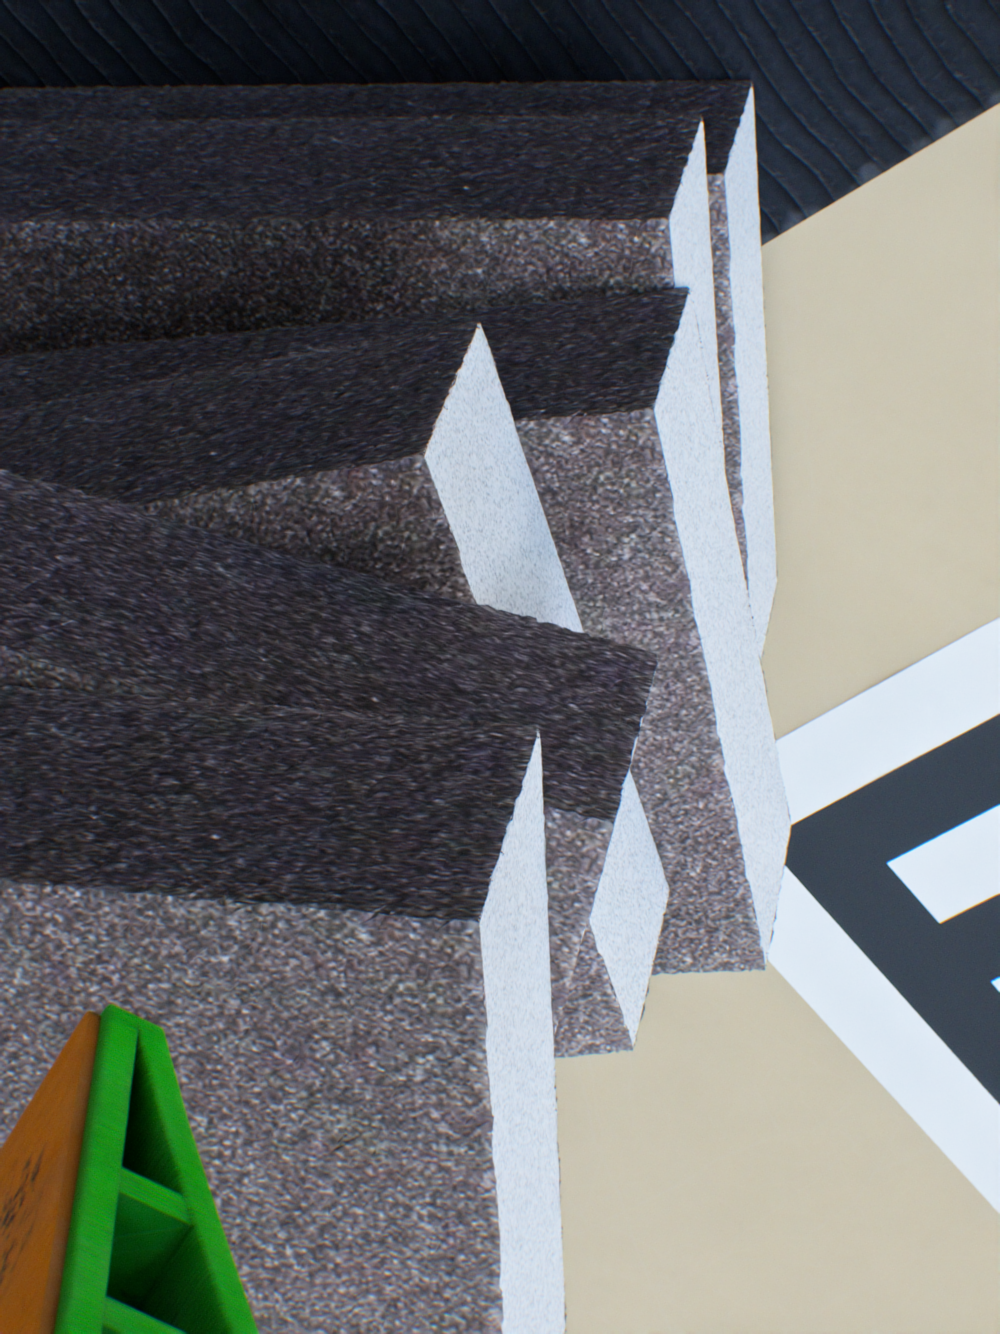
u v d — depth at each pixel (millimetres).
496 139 325
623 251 307
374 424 273
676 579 298
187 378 295
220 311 321
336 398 281
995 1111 434
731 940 322
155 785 242
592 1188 459
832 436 378
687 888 319
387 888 229
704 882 318
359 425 274
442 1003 230
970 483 378
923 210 358
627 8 349
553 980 262
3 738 248
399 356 284
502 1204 245
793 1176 449
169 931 232
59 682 254
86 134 337
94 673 253
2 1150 193
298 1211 246
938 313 365
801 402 376
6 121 343
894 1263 455
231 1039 237
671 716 307
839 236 362
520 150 322
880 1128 441
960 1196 445
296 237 314
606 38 351
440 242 311
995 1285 454
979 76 345
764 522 373
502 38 354
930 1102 436
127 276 320
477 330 285
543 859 253
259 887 230
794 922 422
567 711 262
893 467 378
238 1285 170
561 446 292
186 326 322
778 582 391
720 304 338
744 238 347
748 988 431
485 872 230
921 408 373
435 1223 244
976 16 341
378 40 357
